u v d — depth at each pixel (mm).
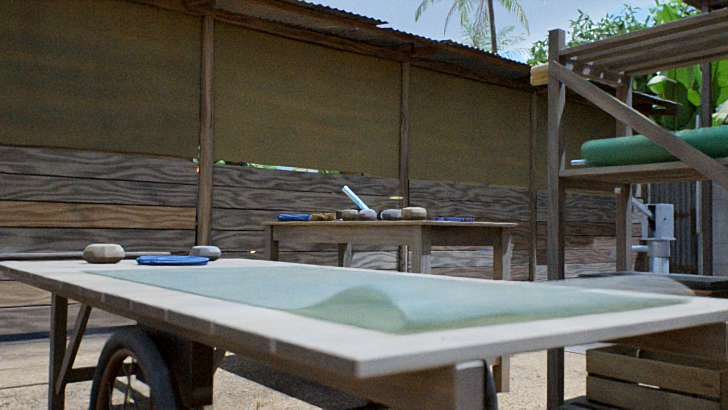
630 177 2364
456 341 760
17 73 4310
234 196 5248
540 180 7707
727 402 2004
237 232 5256
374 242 3058
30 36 4361
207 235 5051
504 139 7326
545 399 2969
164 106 4916
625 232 2623
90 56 4597
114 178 4671
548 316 1014
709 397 2179
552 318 990
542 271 7677
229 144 5243
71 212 4487
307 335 788
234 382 3209
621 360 2227
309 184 5691
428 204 6564
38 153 4367
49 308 4390
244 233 5295
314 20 5852
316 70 5775
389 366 674
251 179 5344
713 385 1988
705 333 1177
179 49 4999
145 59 4837
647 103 9146
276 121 5514
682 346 1209
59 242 4437
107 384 1512
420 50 6293
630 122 2119
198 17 5100
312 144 5732
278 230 3754
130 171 4742
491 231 3087
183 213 4982
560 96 2369
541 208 7690
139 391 3002
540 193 7683
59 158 4448
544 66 2721
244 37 5343
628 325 956
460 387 733
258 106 5409
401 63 6395
